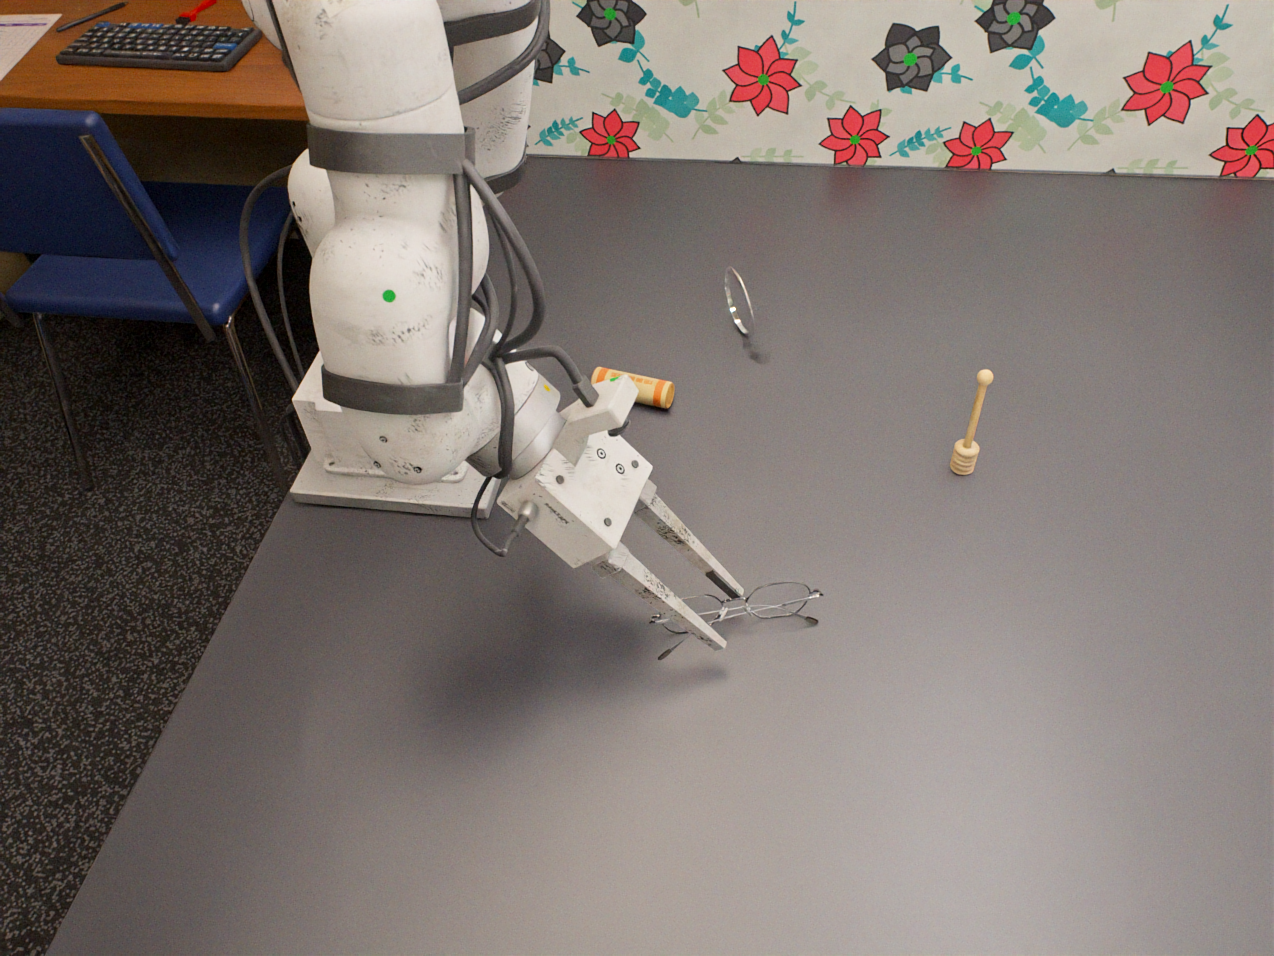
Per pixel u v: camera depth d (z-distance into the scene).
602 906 0.641
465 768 0.711
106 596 1.884
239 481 2.072
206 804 0.703
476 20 0.604
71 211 1.547
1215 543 0.812
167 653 1.788
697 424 0.937
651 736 0.721
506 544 0.649
